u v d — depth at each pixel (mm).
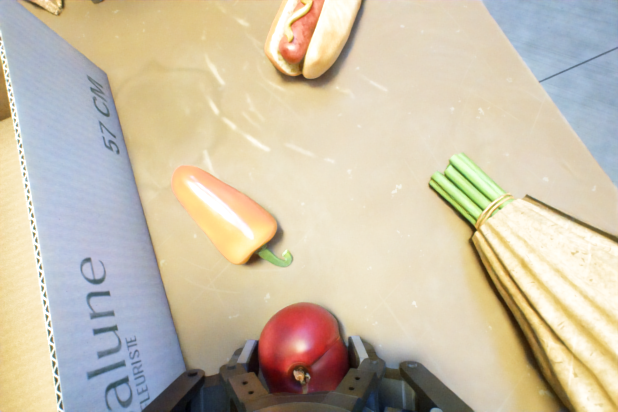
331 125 281
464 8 288
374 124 275
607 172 1072
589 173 239
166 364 230
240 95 302
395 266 245
